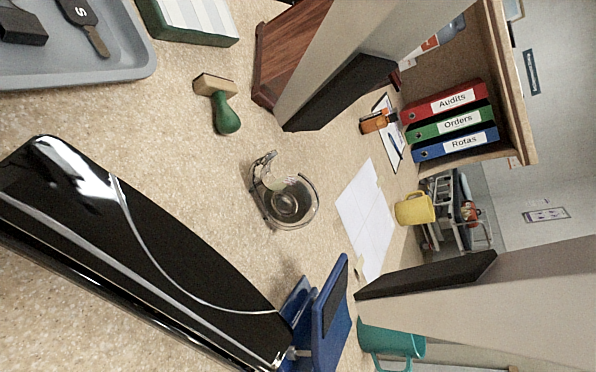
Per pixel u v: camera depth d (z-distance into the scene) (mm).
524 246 3945
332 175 586
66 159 171
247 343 259
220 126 335
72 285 203
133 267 196
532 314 51
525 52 4595
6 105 198
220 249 314
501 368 1807
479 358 1843
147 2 290
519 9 4451
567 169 4935
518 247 3971
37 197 163
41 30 211
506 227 4463
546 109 4753
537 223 4274
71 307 200
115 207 188
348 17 66
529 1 4389
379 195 799
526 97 4794
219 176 337
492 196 5466
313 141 553
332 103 85
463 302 59
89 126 235
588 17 4230
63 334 193
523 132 1062
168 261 210
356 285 560
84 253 178
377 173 834
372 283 85
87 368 200
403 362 2065
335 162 613
